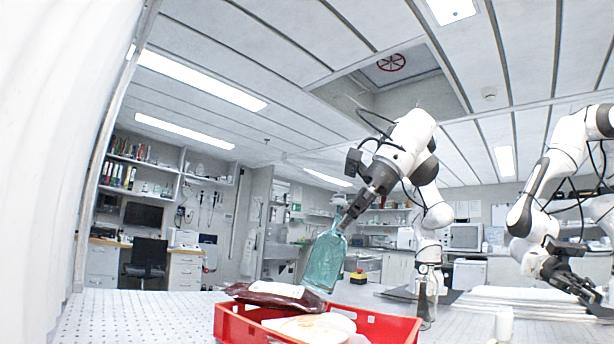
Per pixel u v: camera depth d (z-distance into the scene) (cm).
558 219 276.5
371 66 194.4
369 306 81.1
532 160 237.2
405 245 398.2
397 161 50.7
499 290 181.9
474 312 68.4
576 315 46.0
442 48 109.7
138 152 263.2
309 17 102.2
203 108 205.2
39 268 20.2
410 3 88.6
